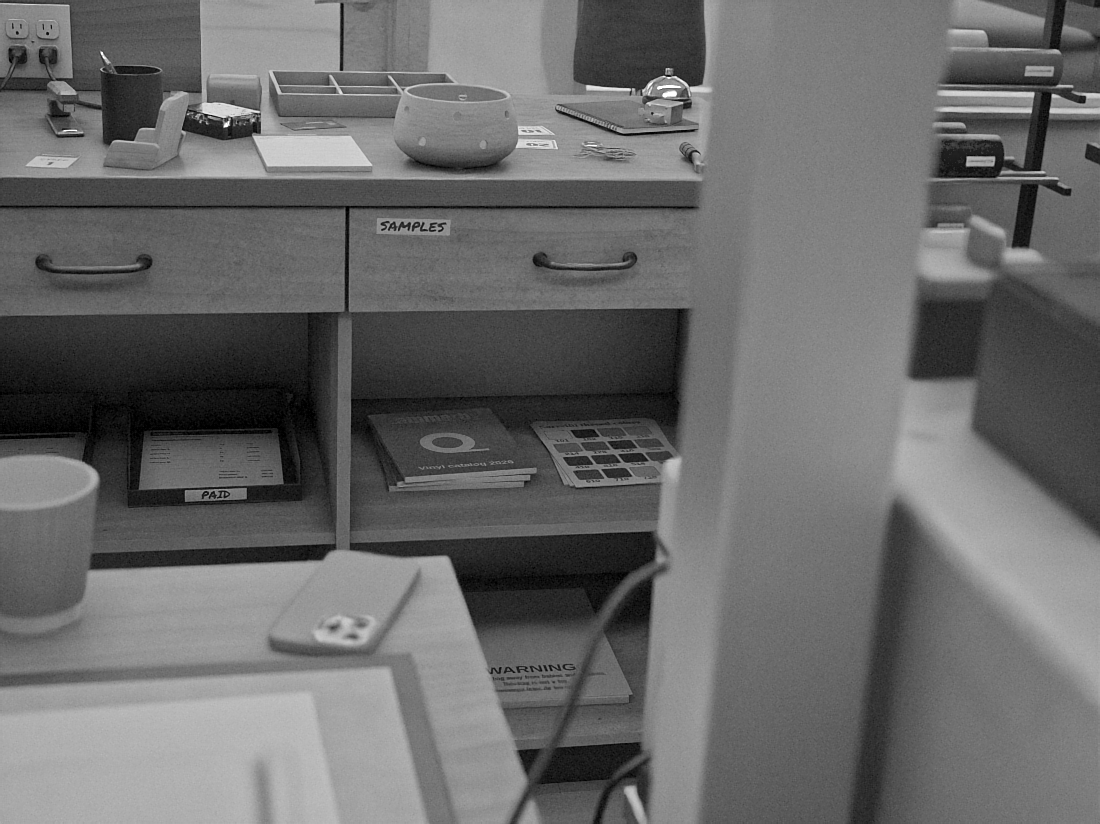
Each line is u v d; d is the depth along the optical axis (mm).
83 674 1223
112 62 2741
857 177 724
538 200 2324
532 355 3048
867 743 872
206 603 1353
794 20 694
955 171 4022
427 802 1092
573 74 3950
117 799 618
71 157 2283
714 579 785
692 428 814
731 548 775
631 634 3001
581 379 3083
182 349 2915
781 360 747
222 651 1281
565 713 941
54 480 1333
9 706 1176
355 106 2649
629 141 2583
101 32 2722
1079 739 663
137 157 2237
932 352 980
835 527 782
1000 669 726
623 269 2354
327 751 1142
